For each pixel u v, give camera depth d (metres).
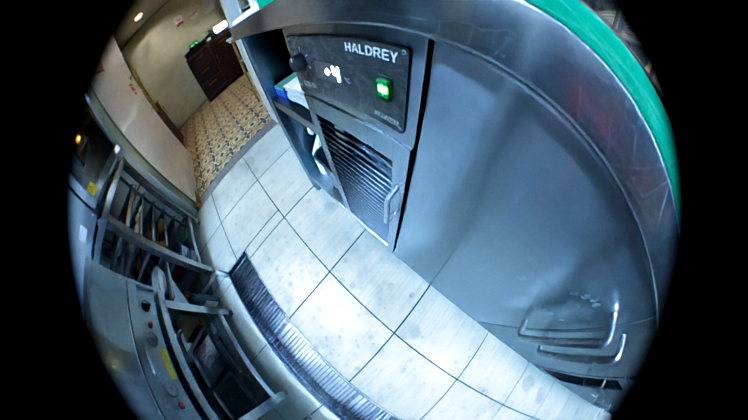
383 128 0.226
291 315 0.727
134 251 0.287
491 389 0.494
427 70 0.129
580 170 0.070
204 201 1.036
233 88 1.916
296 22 0.136
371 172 0.357
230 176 1.109
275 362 0.619
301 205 0.961
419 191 0.271
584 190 0.073
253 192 1.024
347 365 0.627
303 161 0.771
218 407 0.341
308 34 0.165
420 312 0.713
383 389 0.571
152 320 0.187
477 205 0.195
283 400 0.526
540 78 0.053
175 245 0.619
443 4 0.060
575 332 0.135
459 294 0.474
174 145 0.931
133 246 0.274
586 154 0.060
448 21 0.068
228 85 2.011
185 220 0.806
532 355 0.356
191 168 1.152
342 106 0.251
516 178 0.130
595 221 0.071
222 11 1.143
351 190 0.545
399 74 0.143
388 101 0.180
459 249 0.299
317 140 0.702
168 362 0.151
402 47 0.118
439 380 0.567
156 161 0.562
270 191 1.016
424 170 0.228
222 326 0.568
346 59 0.168
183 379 0.167
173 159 0.833
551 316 0.183
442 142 0.173
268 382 0.564
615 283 0.052
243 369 0.488
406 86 0.149
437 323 0.685
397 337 0.674
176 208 0.718
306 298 0.761
